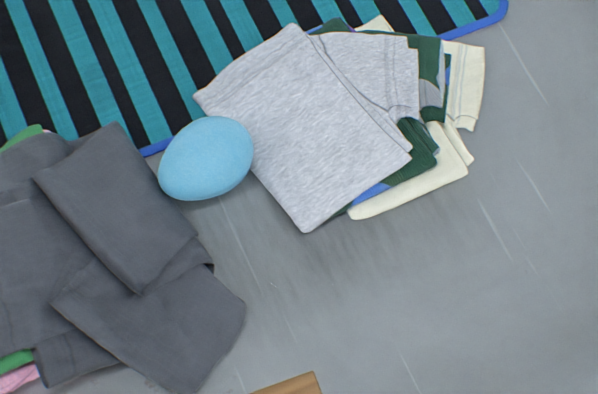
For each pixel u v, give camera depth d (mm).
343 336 775
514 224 819
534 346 776
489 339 778
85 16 887
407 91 841
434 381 763
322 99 829
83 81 860
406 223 816
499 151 846
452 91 864
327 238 809
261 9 896
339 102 826
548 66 883
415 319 783
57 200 759
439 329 780
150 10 892
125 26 884
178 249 772
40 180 763
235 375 760
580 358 773
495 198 828
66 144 820
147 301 761
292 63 843
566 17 905
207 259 778
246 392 755
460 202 826
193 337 757
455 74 872
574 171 841
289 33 858
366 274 797
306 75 837
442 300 790
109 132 812
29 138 802
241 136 787
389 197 814
